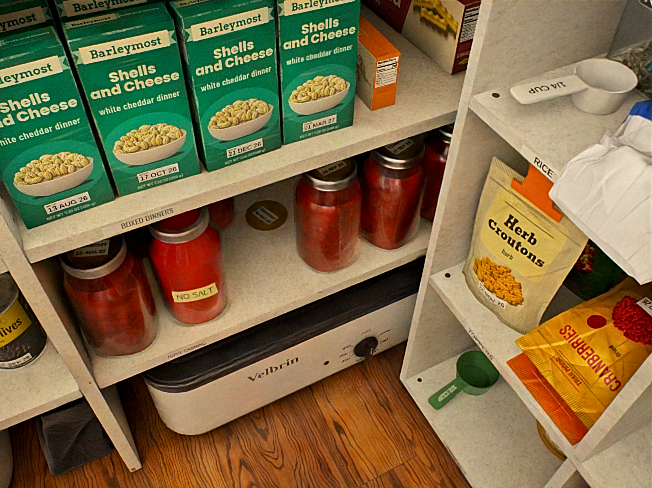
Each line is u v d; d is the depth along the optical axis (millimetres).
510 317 770
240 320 833
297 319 924
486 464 966
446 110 734
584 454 656
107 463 975
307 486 955
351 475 967
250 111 623
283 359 938
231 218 947
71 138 549
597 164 481
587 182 485
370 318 981
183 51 555
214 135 621
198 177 648
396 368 1097
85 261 681
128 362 788
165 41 529
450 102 745
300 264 901
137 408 1038
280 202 988
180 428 963
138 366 787
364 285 966
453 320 985
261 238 935
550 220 660
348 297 953
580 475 729
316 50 613
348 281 887
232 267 896
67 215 605
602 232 476
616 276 766
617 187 461
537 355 705
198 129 617
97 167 585
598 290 793
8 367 770
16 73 486
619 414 582
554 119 593
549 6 582
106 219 605
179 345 806
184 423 946
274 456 986
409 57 812
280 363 942
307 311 934
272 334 906
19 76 489
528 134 577
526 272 705
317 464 978
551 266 678
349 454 990
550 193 512
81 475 961
